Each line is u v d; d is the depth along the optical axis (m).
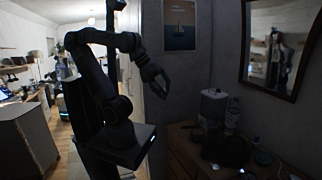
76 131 0.656
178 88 1.171
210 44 1.169
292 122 0.594
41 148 1.286
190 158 0.783
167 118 1.216
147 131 0.792
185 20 1.023
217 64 1.161
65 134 2.203
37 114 1.295
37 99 2.128
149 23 0.936
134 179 1.492
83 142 0.673
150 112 1.138
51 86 3.619
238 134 0.934
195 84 1.225
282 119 0.650
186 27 1.043
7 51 2.108
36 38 3.052
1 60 1.982
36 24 3.067
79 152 0.697
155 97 1.116
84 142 0.674
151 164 1.312
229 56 1.022
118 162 0.617
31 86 2.173
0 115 1.060
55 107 3.221
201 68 1.202
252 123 0.877
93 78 0.597
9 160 1.145
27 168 1.201
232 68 1.013
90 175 0.762
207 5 1.052
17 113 1.098
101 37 0.528
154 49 1.005
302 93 0.542
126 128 0.654
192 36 1.083
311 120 0.519
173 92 1.164
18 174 1.217
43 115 1.401
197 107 1.308
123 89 2.273
